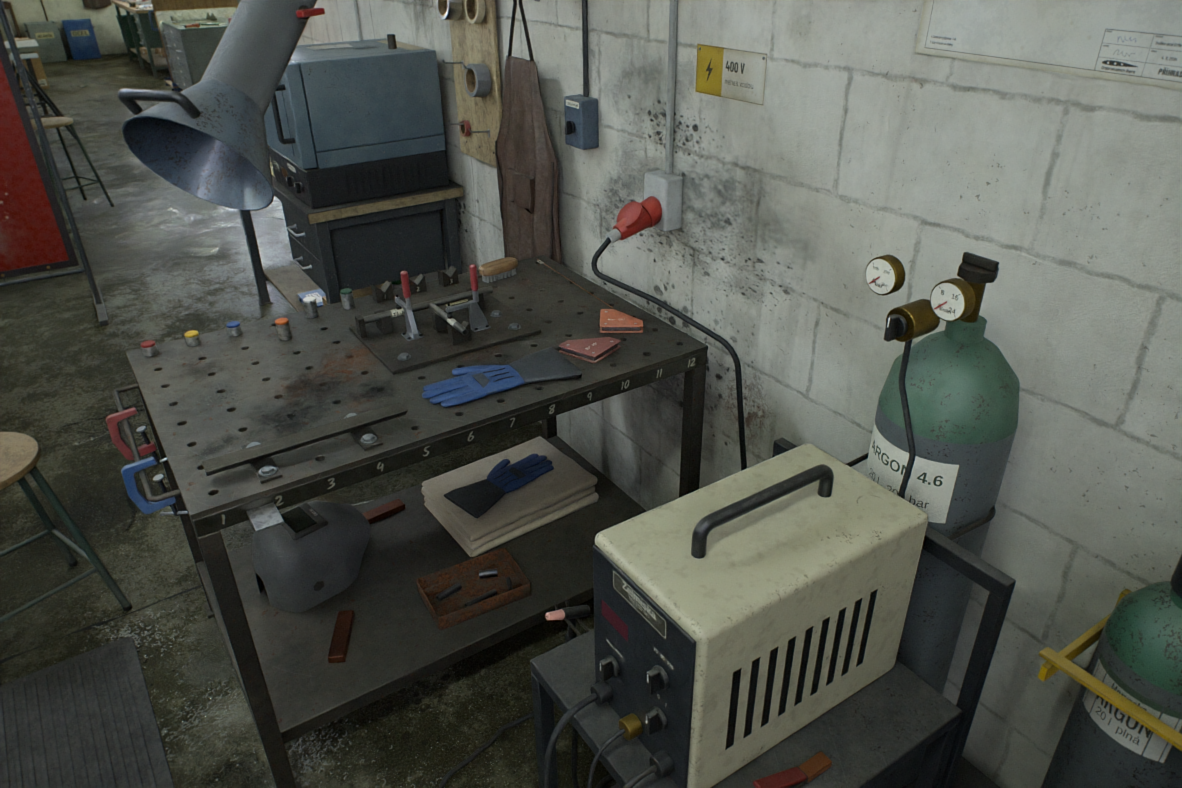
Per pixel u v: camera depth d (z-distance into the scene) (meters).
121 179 6.800
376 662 2.032
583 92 2.425
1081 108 1.316
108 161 7.339
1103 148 1.306
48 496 2.256
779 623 1.161
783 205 1.914
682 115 2.119
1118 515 1.456
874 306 1.776
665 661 1.160
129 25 11.973
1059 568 1.583
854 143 1.699
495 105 2.874
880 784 1.769
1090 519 1.502
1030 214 1.434
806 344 1.980
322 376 1.939
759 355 2.133
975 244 1.537
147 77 11.535
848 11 1.623
